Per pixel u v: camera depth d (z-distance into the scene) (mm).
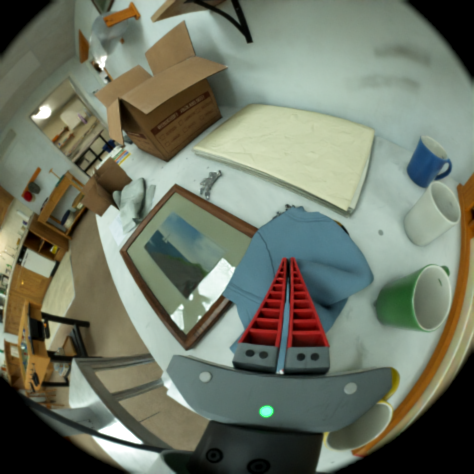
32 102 833
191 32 368
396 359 90
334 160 279
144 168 575
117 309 1099
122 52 637
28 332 352
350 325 158
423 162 163
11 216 1149
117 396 301
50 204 1605
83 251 1740
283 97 457
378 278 174
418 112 163
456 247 104
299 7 150
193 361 58
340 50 202
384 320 125
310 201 285
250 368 60
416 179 198
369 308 158
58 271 1817
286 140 353
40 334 453
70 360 537
